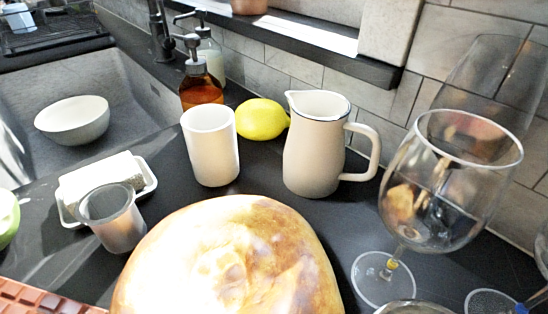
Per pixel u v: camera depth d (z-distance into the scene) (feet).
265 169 1.394
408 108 1.162
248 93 2.042
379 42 1.104
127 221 0.947
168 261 0.866
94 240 1.068
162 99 2.639
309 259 0.886
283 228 0.987
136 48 2.877
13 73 2.717
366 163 1.429
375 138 0.983
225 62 2.185
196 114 1.245
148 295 0.766
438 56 0.982
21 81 2.795
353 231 1.105
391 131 1.277
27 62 2.746
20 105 2.888
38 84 2.910
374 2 1.047
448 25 0.914
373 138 0.986
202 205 1.040
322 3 1.646
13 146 2.323
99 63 3.217
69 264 0.986
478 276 0.950
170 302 0.781
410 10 0.960
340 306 0.781
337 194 1.261
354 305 0.882
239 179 1.338
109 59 3.268
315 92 1.157
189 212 1.006
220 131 1.107
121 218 0.919
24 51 2.785
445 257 1.010
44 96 3.001
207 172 1.228
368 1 1.064
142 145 1.551
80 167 1.405
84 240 1.067
